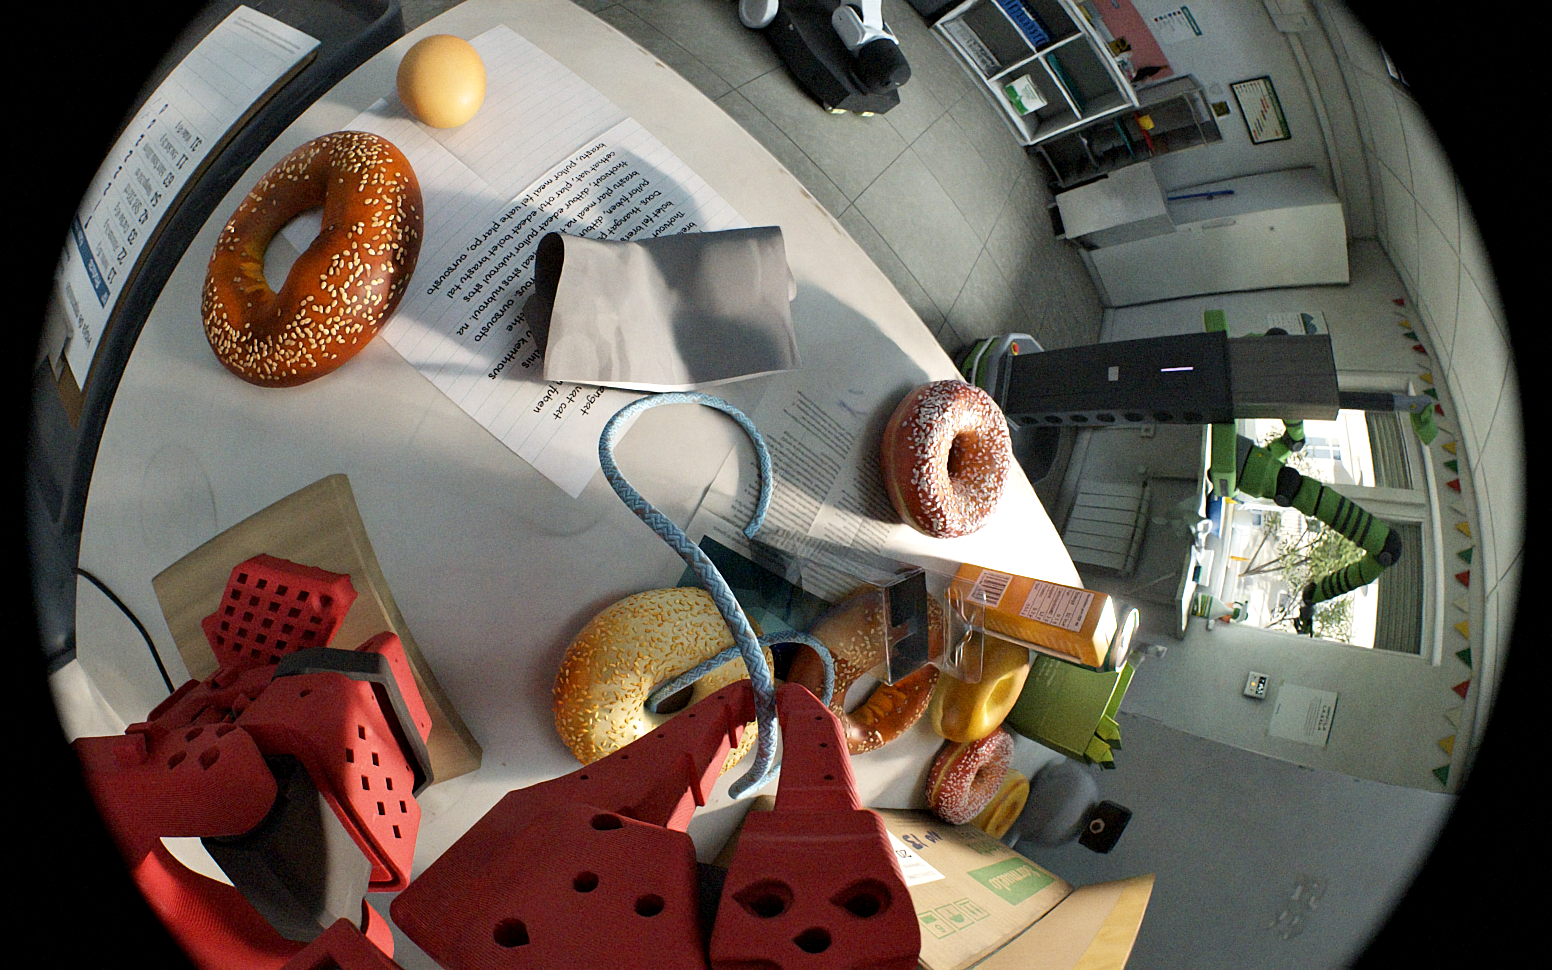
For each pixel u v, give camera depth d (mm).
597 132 162
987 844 280
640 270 166
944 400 233
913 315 272
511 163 145
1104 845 332
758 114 1130
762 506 219
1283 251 1132
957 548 308
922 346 277
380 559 136
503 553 164
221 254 60
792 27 987
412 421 141
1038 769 473
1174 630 1298
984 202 1746
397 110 106
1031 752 445
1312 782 182
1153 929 238
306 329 88
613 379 156
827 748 75
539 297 142
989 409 254
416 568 144
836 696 220
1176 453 1684
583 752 152
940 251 1573
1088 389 1095
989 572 287
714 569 107
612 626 160
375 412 131
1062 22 1251
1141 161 1523
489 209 145
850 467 251
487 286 150
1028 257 1956
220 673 54
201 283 64
